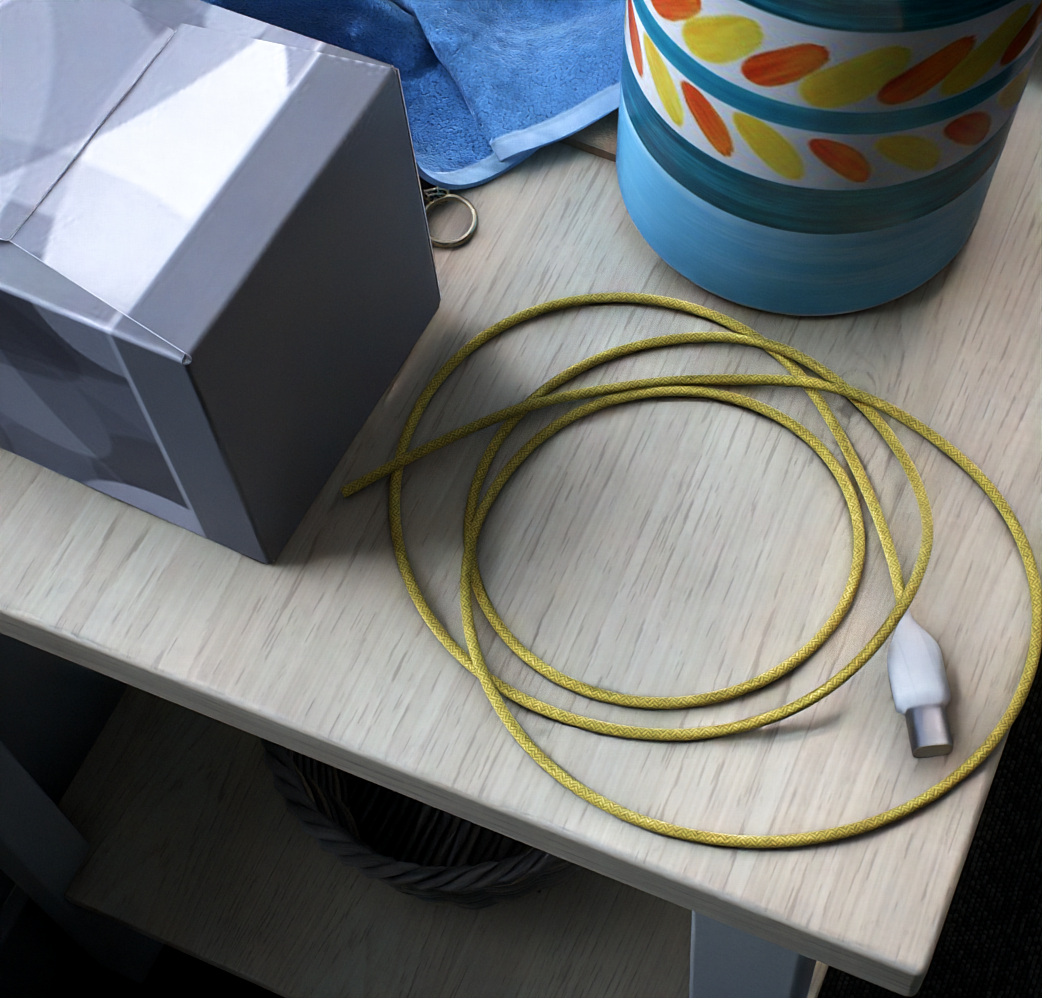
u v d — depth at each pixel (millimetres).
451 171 599
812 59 458
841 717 495
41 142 475
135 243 457
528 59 604
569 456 544
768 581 518
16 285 454
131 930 1333
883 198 507
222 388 460
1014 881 1379
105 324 445
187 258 453
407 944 1168
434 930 1172
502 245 586
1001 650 501
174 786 1236
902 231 525
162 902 1195
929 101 472
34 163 472
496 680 505
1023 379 545
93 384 478
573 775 493
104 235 459
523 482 540
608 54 598
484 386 559
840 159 490
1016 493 526
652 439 544
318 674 514
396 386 561
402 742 501
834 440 539
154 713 1264
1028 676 494
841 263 533
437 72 616
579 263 580
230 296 446
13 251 459
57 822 1160
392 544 533
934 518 524
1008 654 501
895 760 488
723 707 499
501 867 1045
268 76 482
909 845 476
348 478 546
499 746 499
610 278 576
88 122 478
